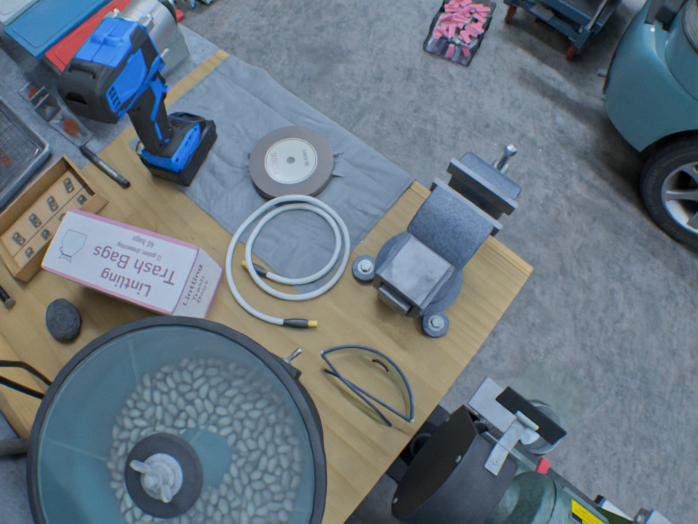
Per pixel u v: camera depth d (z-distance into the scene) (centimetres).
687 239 148.6
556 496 40.2
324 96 176.9
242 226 59.0
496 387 50.0
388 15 193.7
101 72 37.9
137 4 41.2
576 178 164.6
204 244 59.1
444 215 46.9
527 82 180.6
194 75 69.3
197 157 60.8
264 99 67.1
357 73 181.1
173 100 67.5
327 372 52.8
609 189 163.2
